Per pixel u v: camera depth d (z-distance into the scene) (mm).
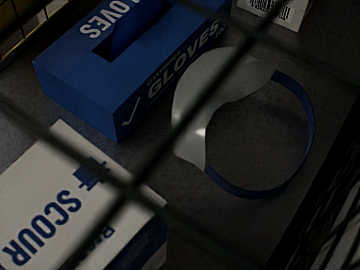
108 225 80
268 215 464
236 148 507
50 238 284
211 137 514
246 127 523
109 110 453
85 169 82
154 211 78
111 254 280
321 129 524
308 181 487
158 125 522
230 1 561
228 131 519
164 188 479
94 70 481
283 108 539
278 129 522
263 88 554
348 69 577
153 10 523
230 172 491
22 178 307
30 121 86
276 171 493
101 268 275
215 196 475
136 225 291
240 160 499
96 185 306
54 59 489
